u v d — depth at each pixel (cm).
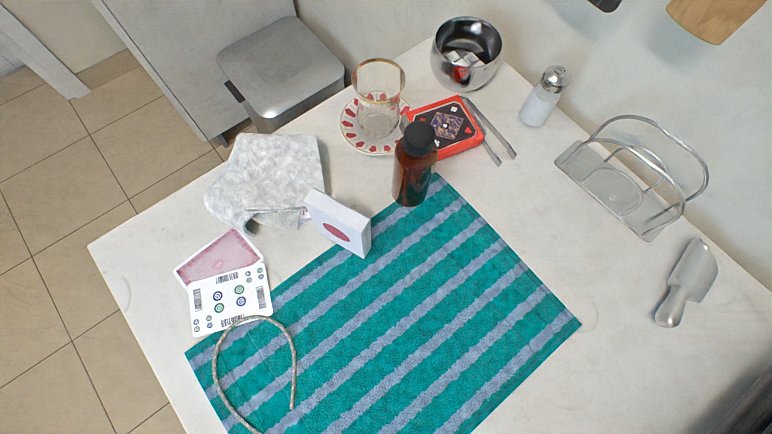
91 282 116.2
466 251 43.2
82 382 105.9
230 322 39.8
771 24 31.8
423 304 40.9
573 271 43.0
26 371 106.8
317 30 110.5
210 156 133.2
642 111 45.4
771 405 33.4
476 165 47.8
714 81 37.5
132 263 42.4
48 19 118.7
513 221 45.1
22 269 117.3
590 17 43.7
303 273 41.9
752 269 46.0
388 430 36.4
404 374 38.3
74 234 121.7
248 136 43.9
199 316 40.1
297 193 42.6
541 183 47.0
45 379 106.0
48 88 142.7
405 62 53.8
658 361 39.5
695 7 31.8
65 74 132.3
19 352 108.5
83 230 122.3
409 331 39.8
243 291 41.1
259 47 97.3
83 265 118.1
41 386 105.3
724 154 40.8
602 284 42.5
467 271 42.3
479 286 41.7
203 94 110.8
